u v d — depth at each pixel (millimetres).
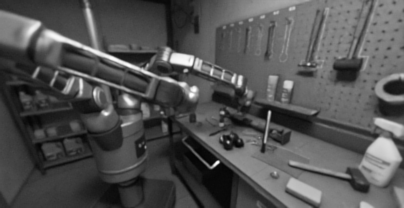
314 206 545
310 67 969
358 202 566
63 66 350
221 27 1581
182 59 763
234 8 1429
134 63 2562
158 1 2484
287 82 1026
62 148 2057
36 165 2148
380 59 720
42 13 1862
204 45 1940
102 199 1287
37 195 1666
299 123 1098
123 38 2377
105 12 2173
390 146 597
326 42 878
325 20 862
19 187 1740
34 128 2130
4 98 1812
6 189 1550
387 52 699
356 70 750
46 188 1757
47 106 1832
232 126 1220
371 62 746
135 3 2329
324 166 756
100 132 814
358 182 601
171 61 756
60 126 2226
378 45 717
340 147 916
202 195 1426
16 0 1731
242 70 1448
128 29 2378
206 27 1838
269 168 747
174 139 2808
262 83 1289
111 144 873
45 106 1822
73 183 1824
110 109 826
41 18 1869
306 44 964
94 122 783
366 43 748
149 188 1392
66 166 2120
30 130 2061
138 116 1027
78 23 2057
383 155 607
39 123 2109
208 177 1573
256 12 1246
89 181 1851
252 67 1380
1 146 1607
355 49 804
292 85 1030
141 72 399
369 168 652
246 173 716
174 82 442
